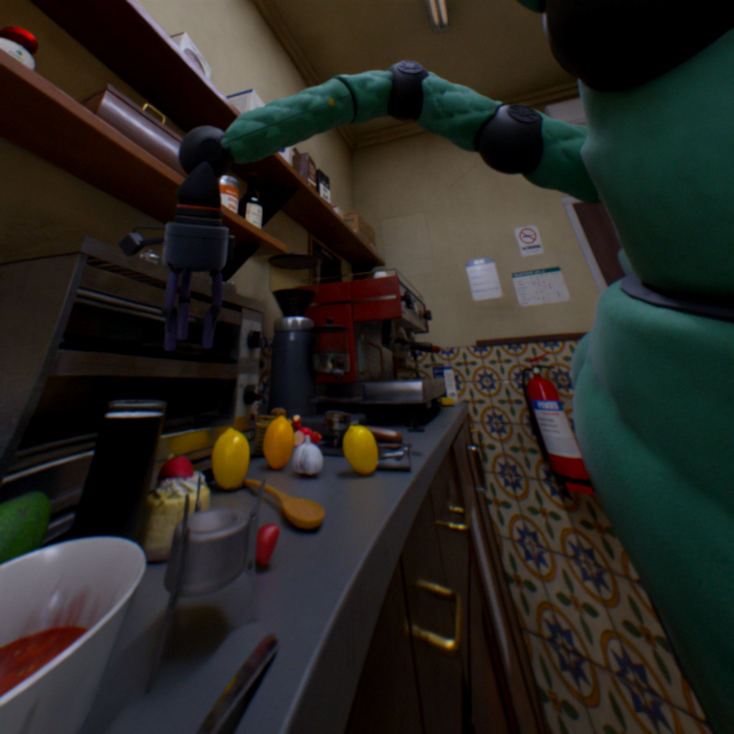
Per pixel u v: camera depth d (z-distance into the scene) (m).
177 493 0.390
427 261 2.510
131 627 0.292
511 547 1.650
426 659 0.473
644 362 0.164
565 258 2.148
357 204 2.986
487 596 0.947
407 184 2.897
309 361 1.114
